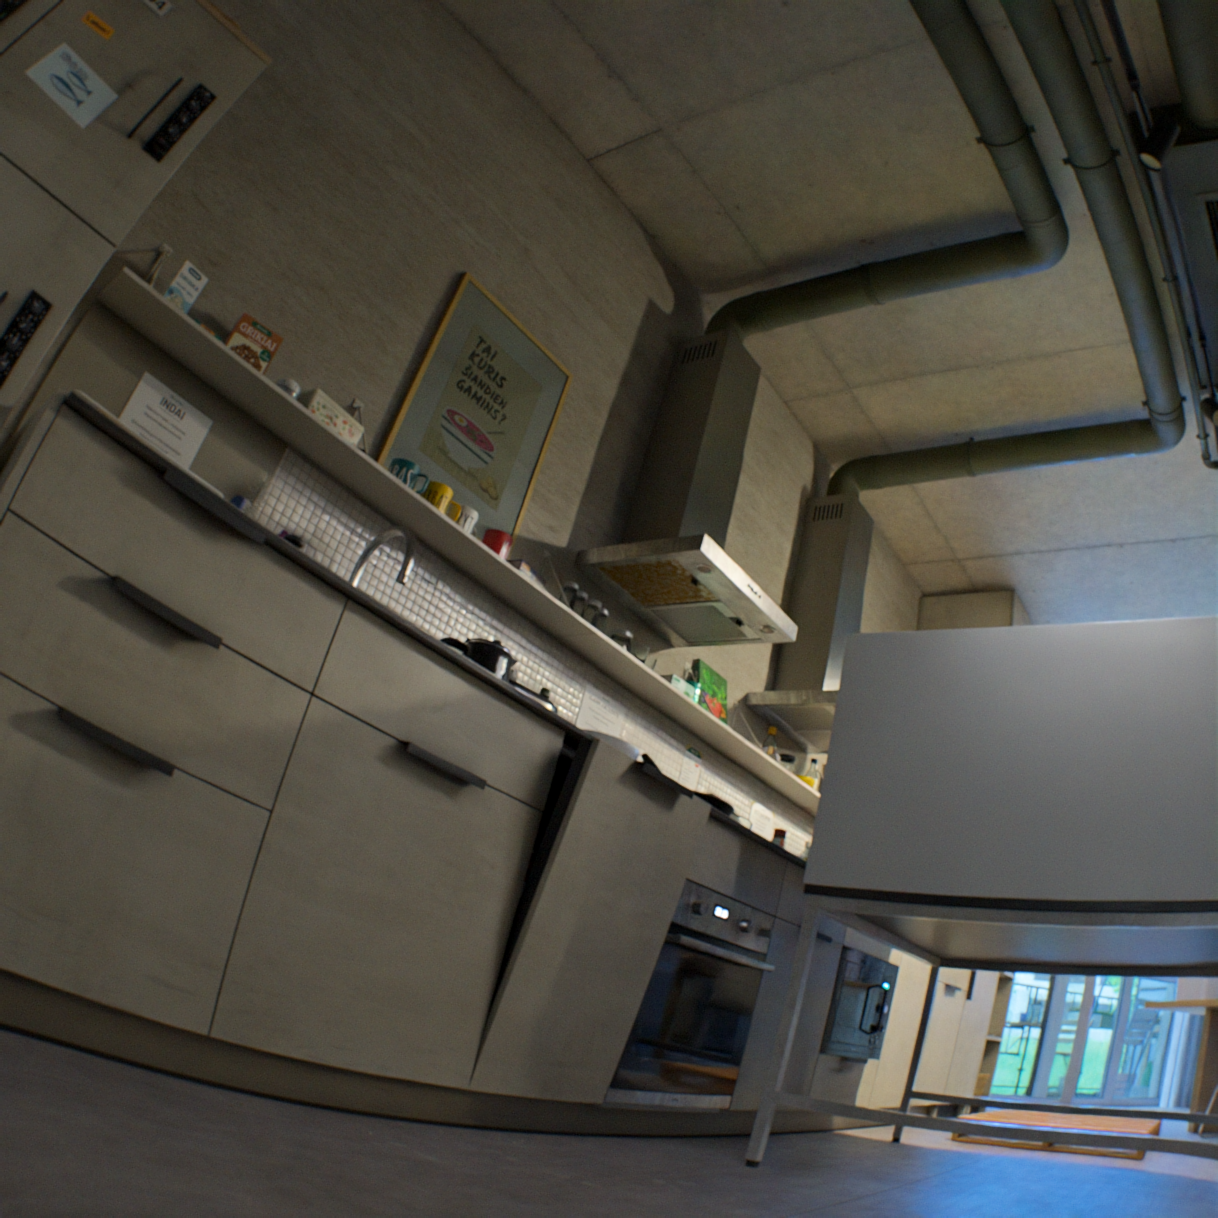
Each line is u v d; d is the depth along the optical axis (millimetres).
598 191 3117
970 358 3502
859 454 4297
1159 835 1776
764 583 3825
